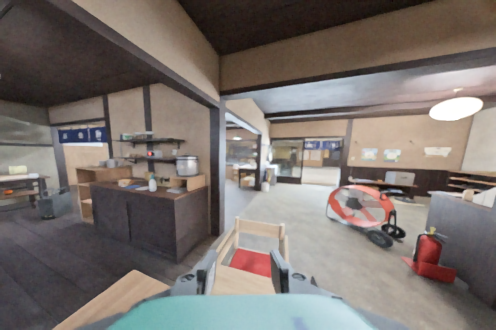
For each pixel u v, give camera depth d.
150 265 1.110
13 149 2.260
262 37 1.037
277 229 0.800
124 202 1.278
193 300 0.056
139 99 1.677
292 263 1.155
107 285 0.940
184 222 1.163
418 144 3.020
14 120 2.250
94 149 3.964
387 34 0.853
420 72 0.869
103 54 1.105
